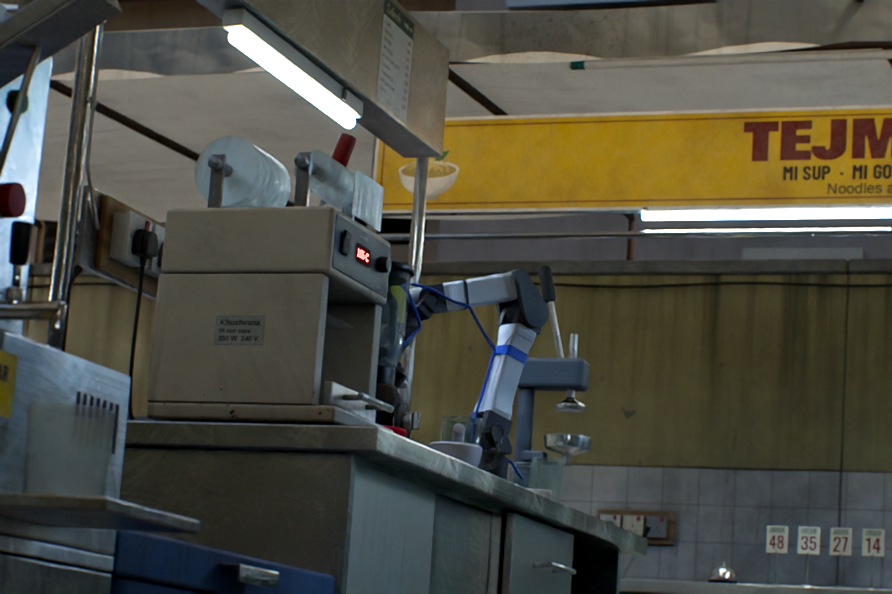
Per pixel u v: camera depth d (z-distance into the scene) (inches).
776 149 246.61
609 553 193.28
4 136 97.25
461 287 169.97
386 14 193.03
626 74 268.77
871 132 243.30
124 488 139.05
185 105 300.07
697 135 250.13
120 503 88.03
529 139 257.04
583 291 357.58
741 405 344.66
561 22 243.82
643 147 252.03
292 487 135.15
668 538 342.79
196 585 112.40
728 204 247.14
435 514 150.42
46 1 96.48
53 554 96.75
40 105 107.15
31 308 94.55
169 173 346.53
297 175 142.07
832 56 244.99
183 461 138.05
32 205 106.43
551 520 167.80
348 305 148.01
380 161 262.96
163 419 140.80
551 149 255.83
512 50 245.32
